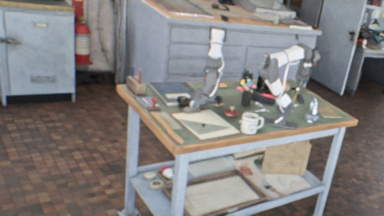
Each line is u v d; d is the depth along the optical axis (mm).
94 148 2978
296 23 4448
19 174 2517
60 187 2509
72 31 3263
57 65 3294
